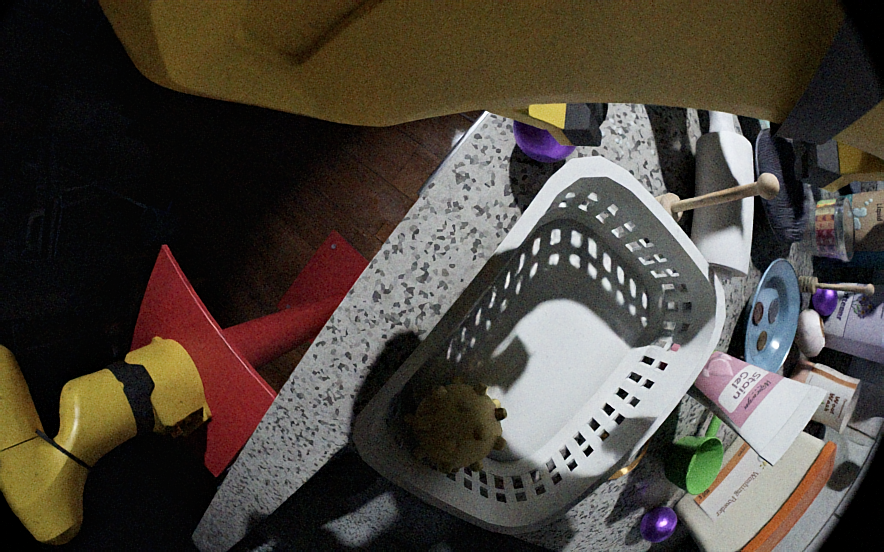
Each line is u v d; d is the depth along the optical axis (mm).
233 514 222
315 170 1140
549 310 173
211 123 1219
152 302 363
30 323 439
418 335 188
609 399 156
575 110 72
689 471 144
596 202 144
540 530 178
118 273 796
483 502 139
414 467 142
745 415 72
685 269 121
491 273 123
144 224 1095
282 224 1162
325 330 196
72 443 102
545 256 173
